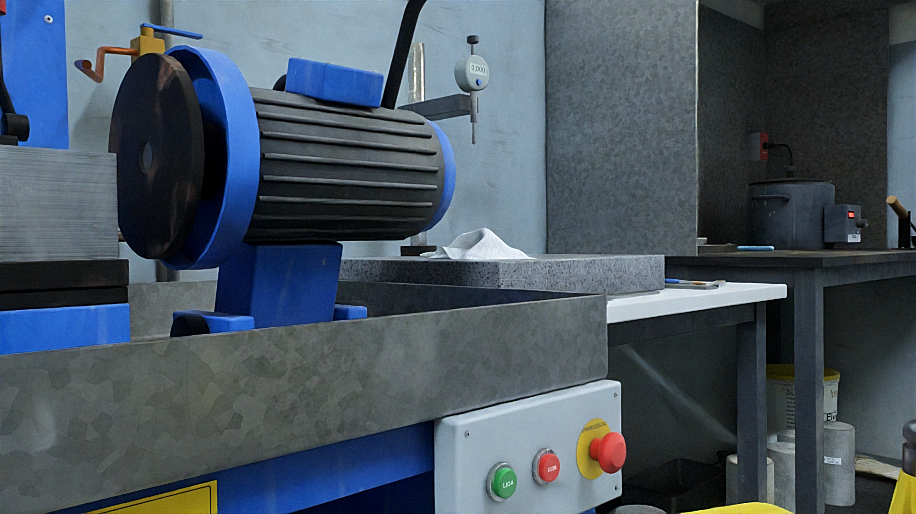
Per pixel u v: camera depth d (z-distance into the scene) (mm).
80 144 1098
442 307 977
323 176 783
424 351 606
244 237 783
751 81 2611
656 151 1625
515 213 1770
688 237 1576
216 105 754
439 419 627
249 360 497
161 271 1182
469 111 1321
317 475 564
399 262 1140
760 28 2682
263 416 505
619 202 1695
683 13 1573
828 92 2542
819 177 2568
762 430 1399
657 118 1621
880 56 2428
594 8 1731
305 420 528
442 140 925
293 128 762
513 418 660
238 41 1271
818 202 2214
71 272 644
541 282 1055
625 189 1683
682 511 1837
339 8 1414
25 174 642
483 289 924
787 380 2333
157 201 717
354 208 828
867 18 2453
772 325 2642
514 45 1762
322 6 1388
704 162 2384
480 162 1685
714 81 2424
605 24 1710
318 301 875
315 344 533
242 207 698
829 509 1939
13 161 636
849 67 2494
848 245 2508
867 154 2461
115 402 438
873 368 2486
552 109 1825
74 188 669
